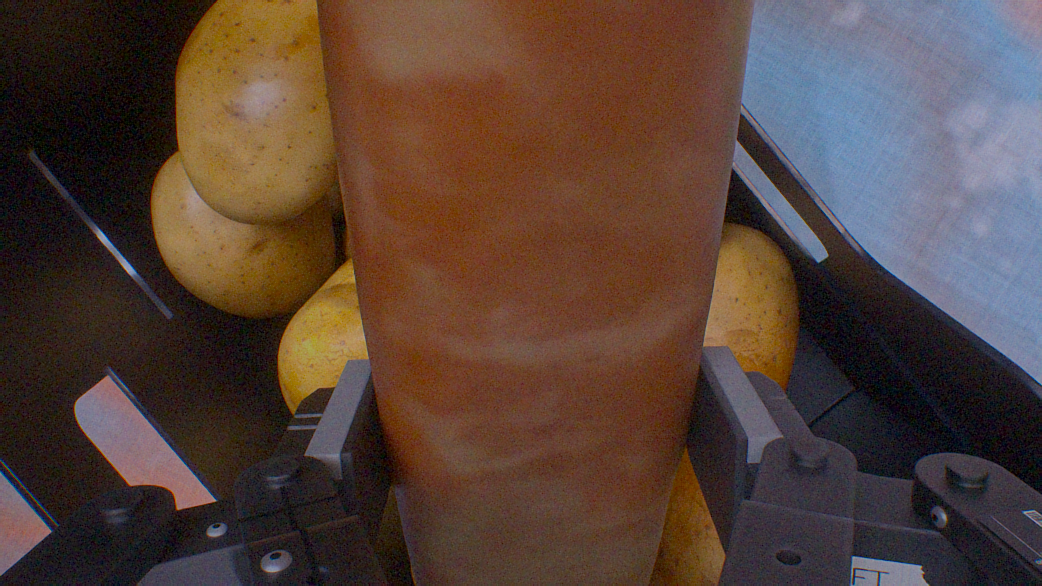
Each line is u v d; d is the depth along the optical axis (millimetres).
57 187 312
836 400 438
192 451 267
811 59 426
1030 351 432
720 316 307
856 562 111
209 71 262
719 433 134
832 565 86
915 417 346
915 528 108
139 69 318
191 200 309
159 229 314
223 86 259
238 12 265
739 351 306
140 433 464
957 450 317
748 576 84
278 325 383
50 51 271
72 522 105
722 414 131
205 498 465
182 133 270
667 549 258
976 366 219
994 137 424
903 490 116
